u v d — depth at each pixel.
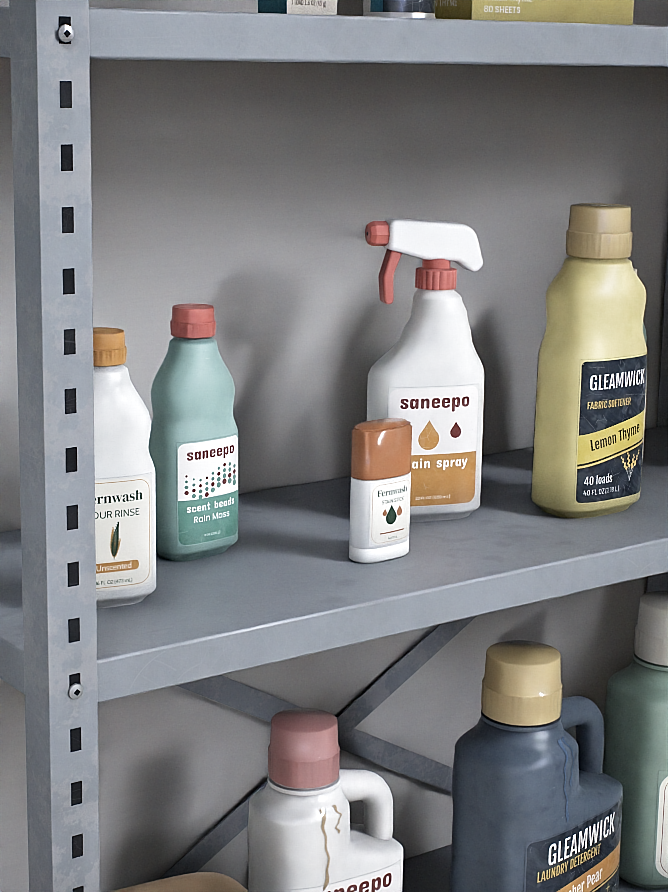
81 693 1.143
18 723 1.511
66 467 1.106
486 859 1.563
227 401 1.371
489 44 1.253
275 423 1.614
